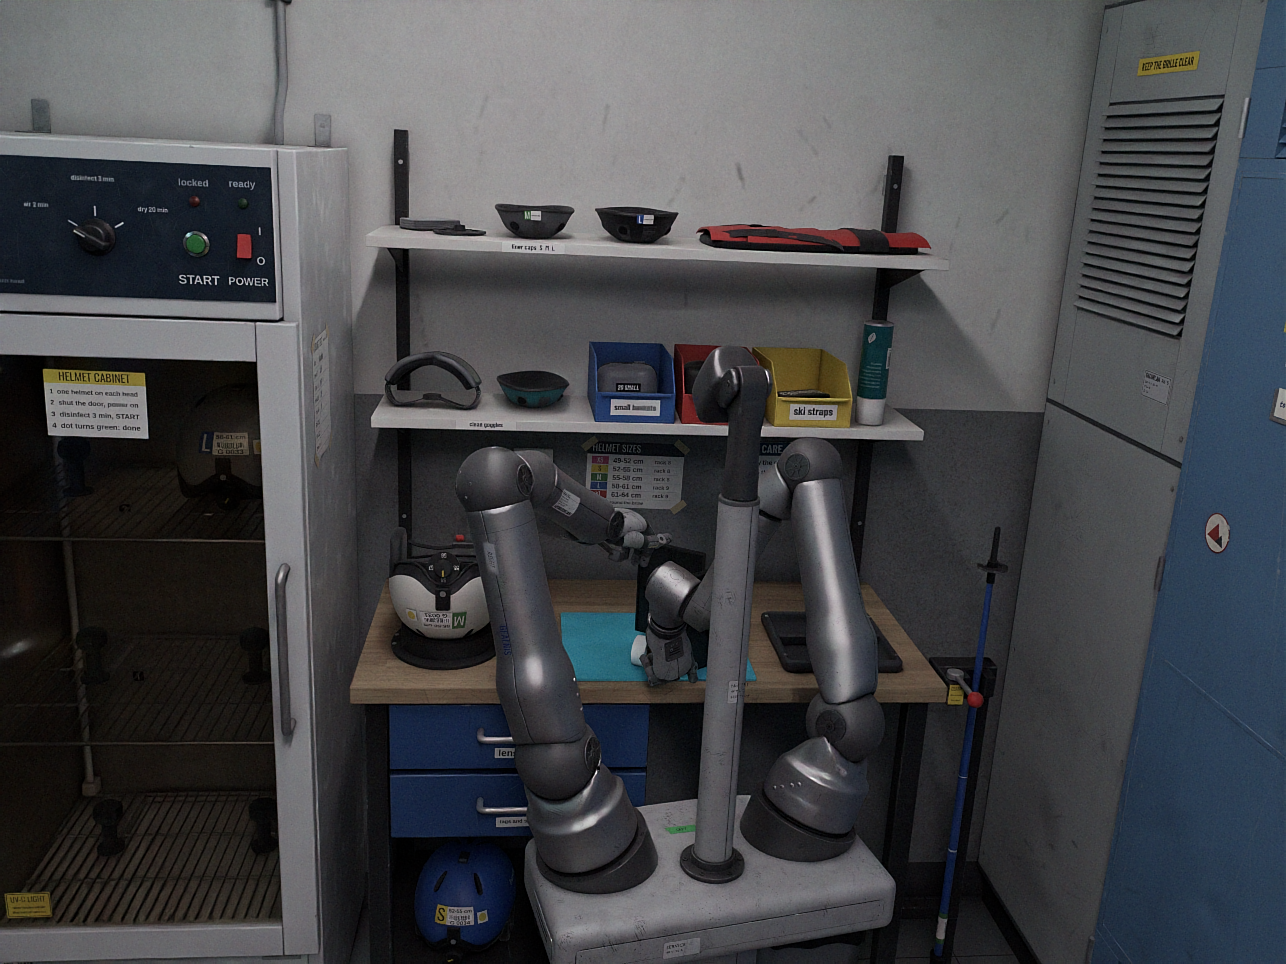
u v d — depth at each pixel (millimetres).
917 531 2557
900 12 2243
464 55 2185
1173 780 1922
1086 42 2295
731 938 1485
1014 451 2526
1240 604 1752
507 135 2233
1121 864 2082
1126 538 2130
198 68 2144
